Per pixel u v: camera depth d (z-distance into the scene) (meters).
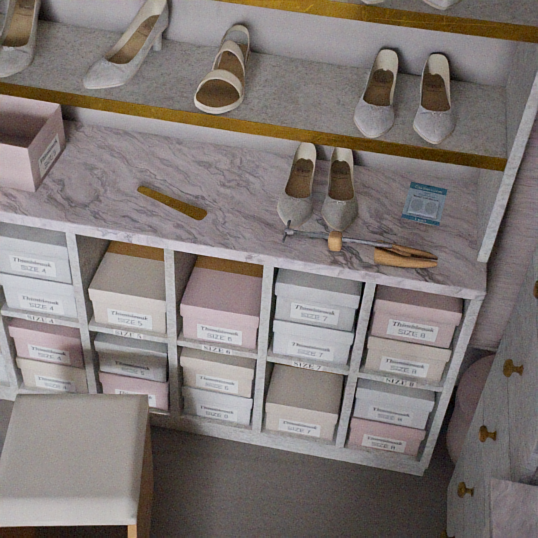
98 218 1.835
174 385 2.174
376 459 2.287
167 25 1.818
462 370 2.482
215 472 2.269
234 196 1.918
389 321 1.901
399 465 2.286
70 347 2.169
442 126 1.660
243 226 1.845
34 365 2.239
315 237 1.795
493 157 1.634
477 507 1.767
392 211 1.912
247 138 2.033
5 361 2.229
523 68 1.642
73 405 1.912
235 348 2.049
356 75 1.829
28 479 1.772
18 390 2.309
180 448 2.317
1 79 1.730
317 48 1.841
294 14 1.797
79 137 2.044
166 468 2.269
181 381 2.216
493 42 1.764
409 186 1.983
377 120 1.661
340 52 1.838
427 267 1.763
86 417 1.891
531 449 1.397
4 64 1.727
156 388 2.217
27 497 1.742
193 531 2.143
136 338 2.078
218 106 1.678
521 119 1.562
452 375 1.961
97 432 1.864
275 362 2.271
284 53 1.863
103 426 1.876
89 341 2.112
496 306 2.306
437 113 1.677
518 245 2.151
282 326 1.968
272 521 2.176
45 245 1.923
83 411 1.902
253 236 1.823
